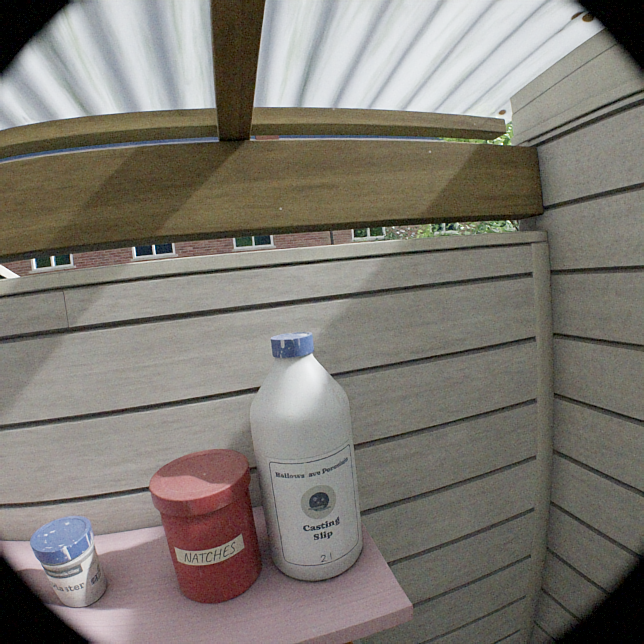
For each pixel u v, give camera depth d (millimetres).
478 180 579
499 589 660
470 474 612
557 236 602
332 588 350
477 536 629
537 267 619
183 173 462
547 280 627
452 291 576
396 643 603
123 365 456
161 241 494
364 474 557
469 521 620
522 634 701
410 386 568
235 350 493
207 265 476
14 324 416
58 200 423
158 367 468
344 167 518
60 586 310
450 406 590
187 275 473
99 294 443
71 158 423
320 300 525
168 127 580
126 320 455
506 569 659
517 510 651
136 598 343
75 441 445
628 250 477
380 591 339
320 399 356
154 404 471
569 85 526
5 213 405
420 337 567
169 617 318
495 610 668
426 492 597
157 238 465
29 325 422
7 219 407
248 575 358
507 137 6083
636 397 486
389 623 311
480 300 592
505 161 591
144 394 465
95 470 453
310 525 351
